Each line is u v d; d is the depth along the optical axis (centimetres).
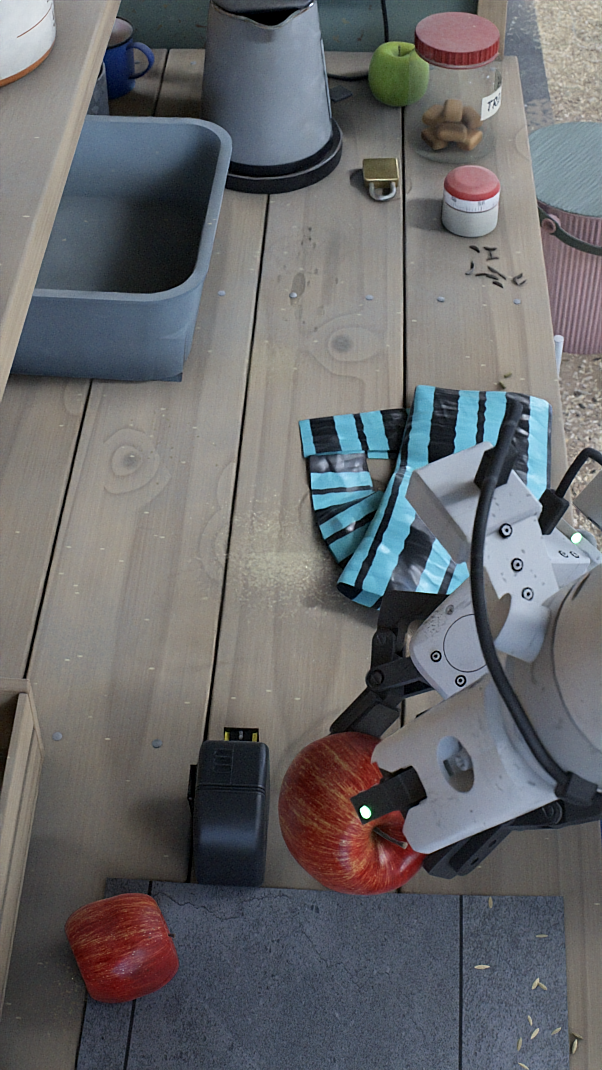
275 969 101.8
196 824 104.0
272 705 121.0
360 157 183.4
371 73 190.6
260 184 177.0
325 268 166.5
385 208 175.0
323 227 172.5
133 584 131.9
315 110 176.0
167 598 130.5
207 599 130.3
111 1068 95.8
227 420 148.1
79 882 108.3
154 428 147.5
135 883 107.9
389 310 160.4
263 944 103.4
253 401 150.1
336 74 199.0
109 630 127.9
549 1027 96.7
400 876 69.1
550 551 65.1
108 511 139.0
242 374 153.3
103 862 109.7
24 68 101.7
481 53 173.2
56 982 101.5
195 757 117.2
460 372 152.3
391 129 188.1
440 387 150.6
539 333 156.5
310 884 107.6
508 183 178.1
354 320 159.4
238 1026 98.2
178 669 124.3
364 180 177.4
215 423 147.8
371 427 146.2
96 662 125.1
